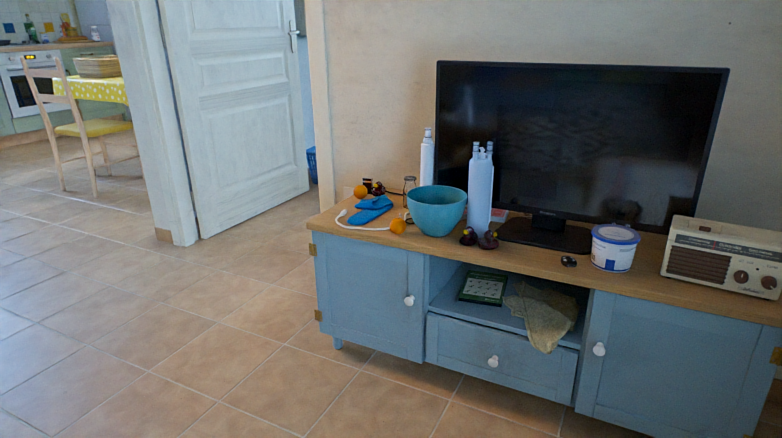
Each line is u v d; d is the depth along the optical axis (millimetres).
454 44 1619
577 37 1448
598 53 1438
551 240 1420
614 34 1403
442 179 1563
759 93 1301
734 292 1168
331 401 1577
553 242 1408
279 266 2434
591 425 1471
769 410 1517
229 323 1986
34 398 1609
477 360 1502
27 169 4081
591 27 1423
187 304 2123
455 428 1467
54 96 3183
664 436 1302
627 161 1298
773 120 1307
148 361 1773
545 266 1300
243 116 2813
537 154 1398
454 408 1541
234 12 2627
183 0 2353
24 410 1560
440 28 1621
